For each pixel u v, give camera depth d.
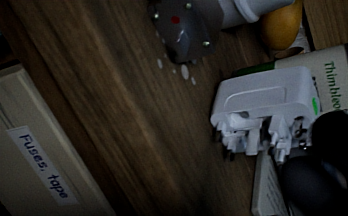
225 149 0.309
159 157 0.213
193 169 0.248
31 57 0.226
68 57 0.193
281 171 0.107
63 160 0.266
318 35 0.628
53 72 0.201
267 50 0.537
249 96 0.277
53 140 0.257
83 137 0.250
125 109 0.200
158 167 0.216
